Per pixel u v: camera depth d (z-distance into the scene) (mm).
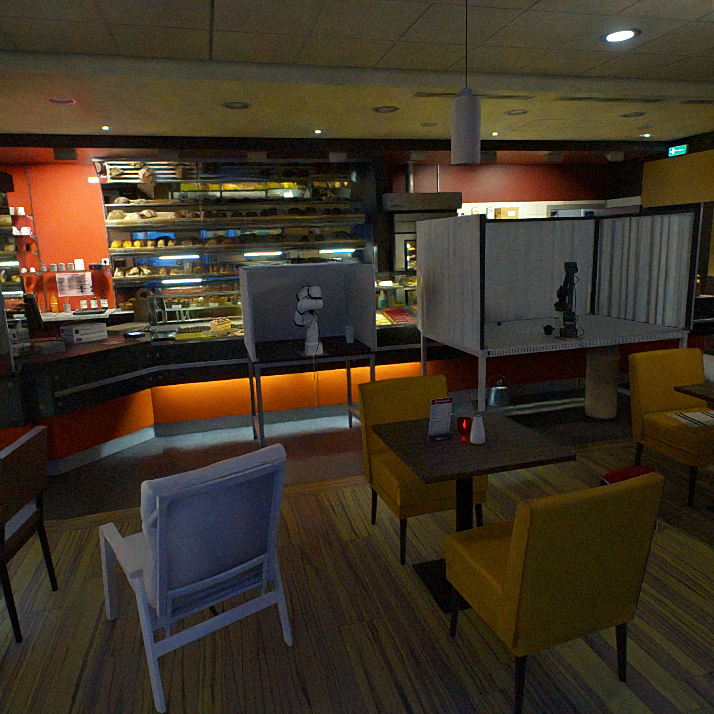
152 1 3139
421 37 3834
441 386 3363
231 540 2117
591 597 1919
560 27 3756
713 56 4550
